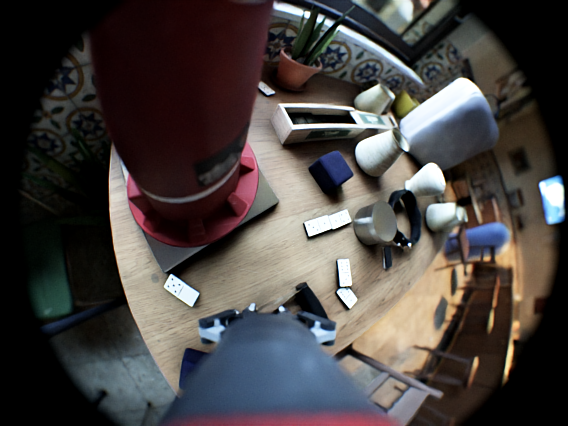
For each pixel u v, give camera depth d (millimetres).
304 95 403
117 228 189
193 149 97
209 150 108
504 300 1378
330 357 64
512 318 985
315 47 271
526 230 1489
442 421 580
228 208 242
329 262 311
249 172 269
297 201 316
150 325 176
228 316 168
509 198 1777
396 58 490
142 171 98
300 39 255
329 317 285
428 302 1560
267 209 292
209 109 80
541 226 1177
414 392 266
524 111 968
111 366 445
